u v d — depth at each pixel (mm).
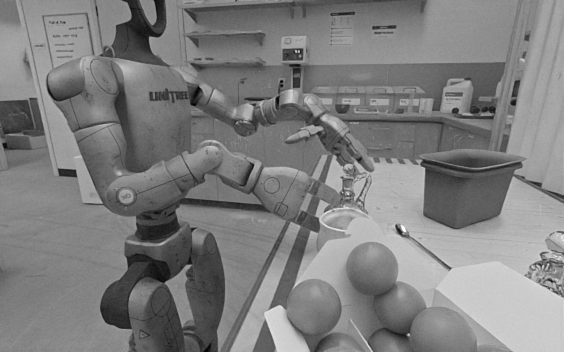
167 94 565
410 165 1160
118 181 452
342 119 2253
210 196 2720
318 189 508
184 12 2927
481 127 1476
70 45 3285
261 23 2799
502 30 2412
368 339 329
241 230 2375
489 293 299
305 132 687
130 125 515
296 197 488
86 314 1485
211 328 852
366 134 2268
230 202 2775
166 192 463
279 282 458
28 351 1274
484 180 611
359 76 2735
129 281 586
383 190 870
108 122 450
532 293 272
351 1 2530
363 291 285
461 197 599
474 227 637
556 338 244
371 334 329
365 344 287
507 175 645
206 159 473
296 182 489
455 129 1889
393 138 2233
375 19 2586
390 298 286
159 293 591
